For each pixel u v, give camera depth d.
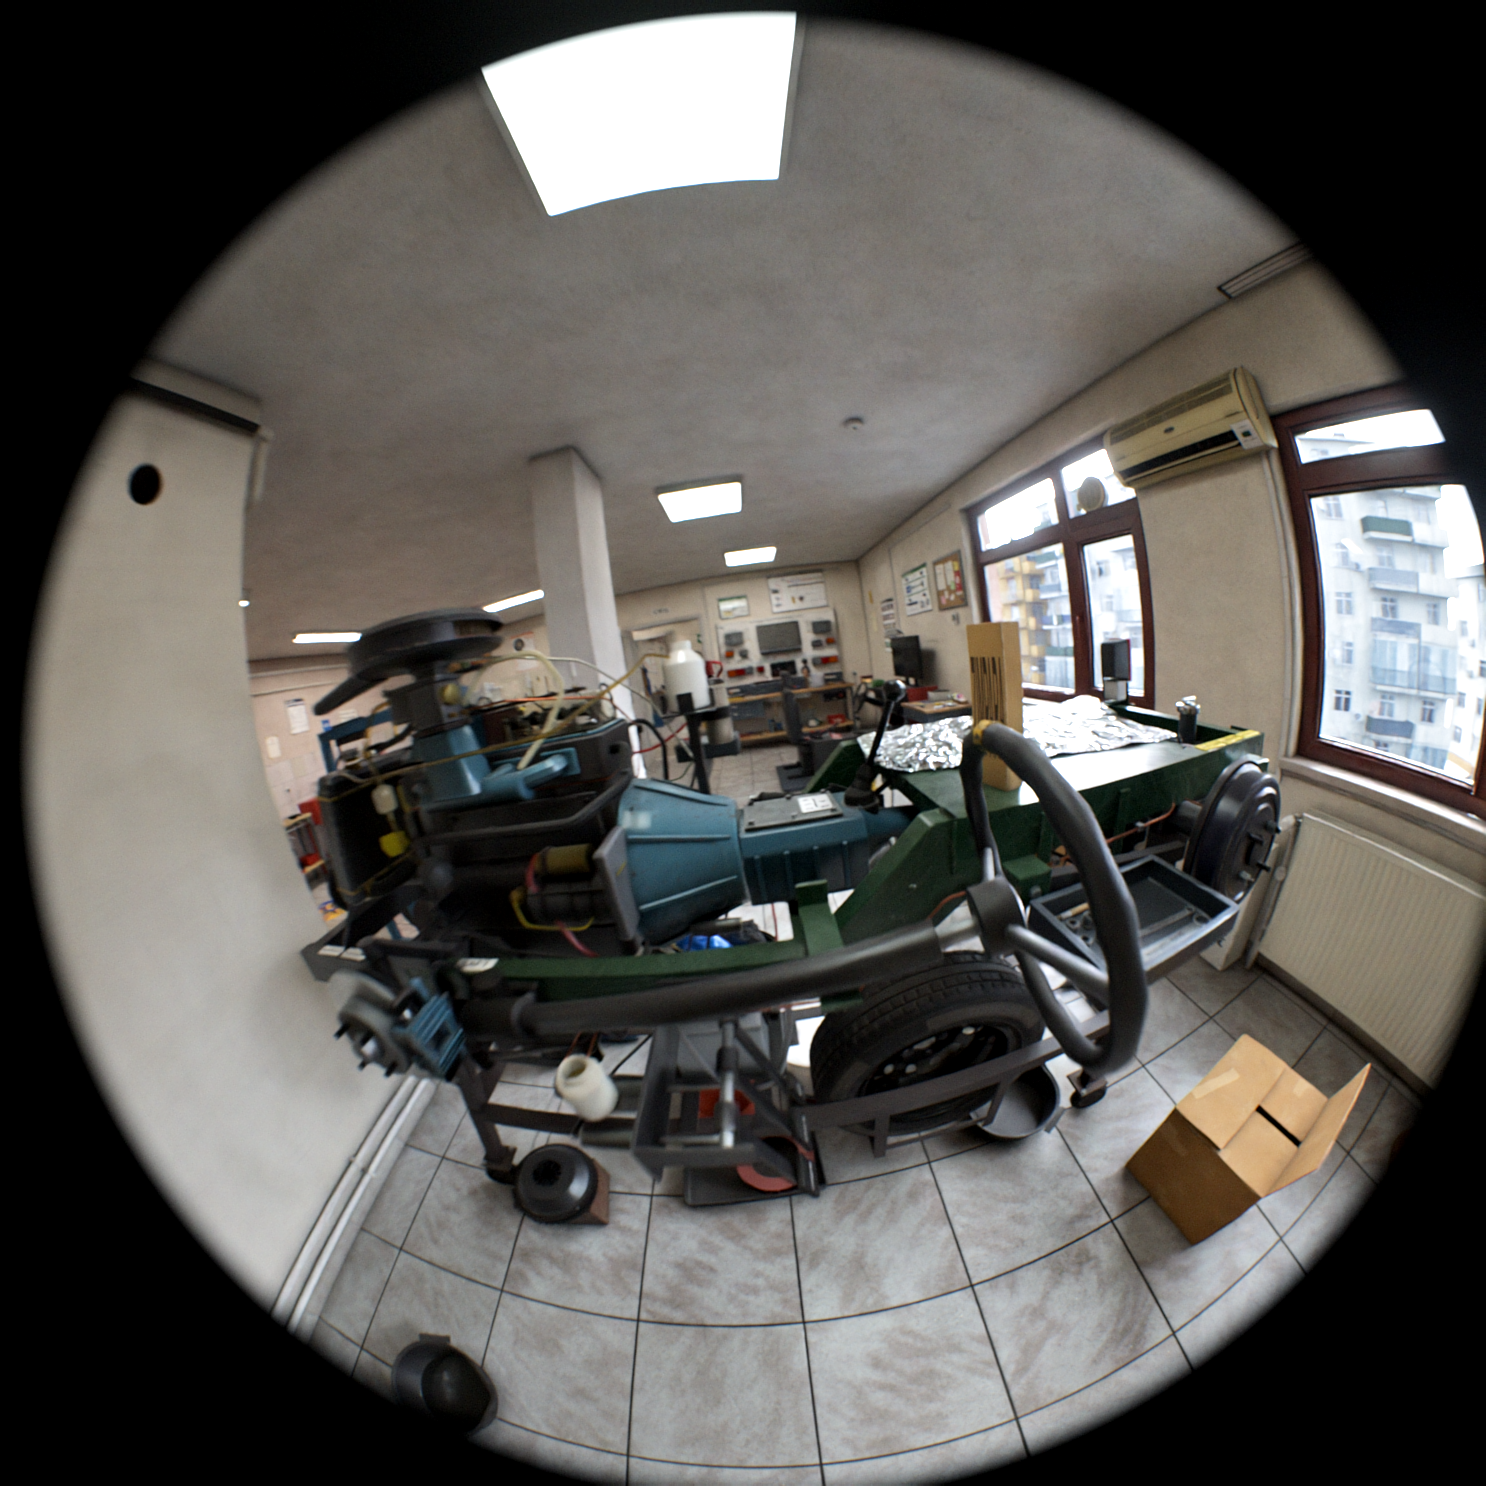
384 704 4.744
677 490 2.529
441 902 0.609
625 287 0.756
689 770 5.644
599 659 2.031
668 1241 0.631
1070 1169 0.610
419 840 0.546
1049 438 1.685
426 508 1.740
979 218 0.461
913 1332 0.322
